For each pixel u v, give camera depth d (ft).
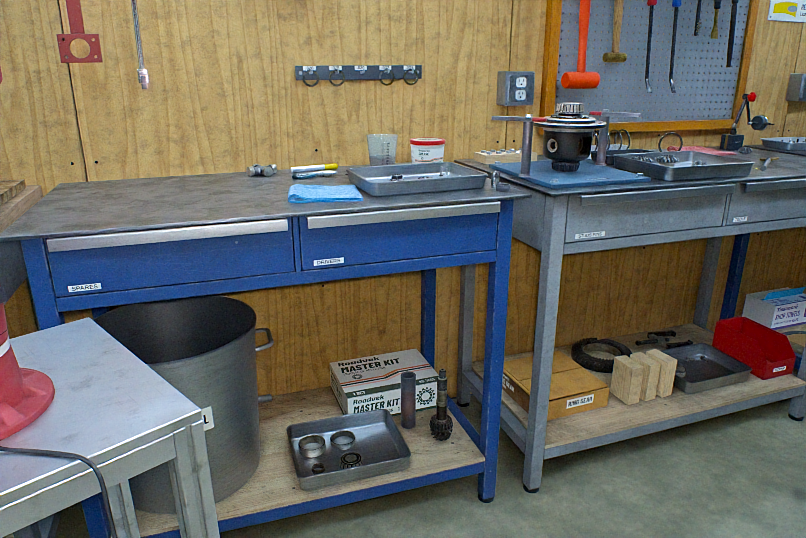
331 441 5.384
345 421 5.632
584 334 7.477
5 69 4.631
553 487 5.634
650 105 6.632
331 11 5.298
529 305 7.051
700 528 5.089
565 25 5.994
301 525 5.177
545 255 4.821
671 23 6.387
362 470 4.930
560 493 5.552
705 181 4.953
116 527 3.616
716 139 7.187
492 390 5.042
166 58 4.988
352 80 5.553
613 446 6.239
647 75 6.255
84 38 4.627
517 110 6.199
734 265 7.791
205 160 5.353
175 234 3.684
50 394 2.469
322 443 5.401
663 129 6.746
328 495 4.835
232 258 3.961
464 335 6.684
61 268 3.630
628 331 7.710
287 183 4.907
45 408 2.404
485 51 5.883
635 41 6.313
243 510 4.628
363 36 5.458
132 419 2.350
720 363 6.831
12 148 4.821
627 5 6.148
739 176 5.173
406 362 6.328
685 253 7.608
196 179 5.120
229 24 5.063
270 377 6.249
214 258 3.922
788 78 7.262
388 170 5.064
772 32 6.959
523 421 5.795
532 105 6.237
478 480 5.471
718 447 6.191
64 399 2.491
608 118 5.379
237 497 4.771
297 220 4.024
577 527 5.131
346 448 5.352
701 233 5.223
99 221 3.722
